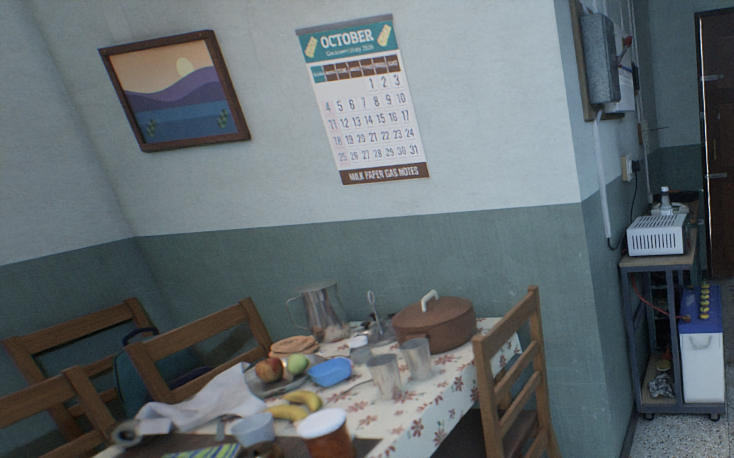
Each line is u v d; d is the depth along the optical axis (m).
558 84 1.418
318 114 1.579
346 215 1.694
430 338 1.432
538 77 1.421
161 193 1.795
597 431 1.837
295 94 1.569
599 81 1.589
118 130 1.732
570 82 1.474
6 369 1.538
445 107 1.499
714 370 2.141
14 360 1.518
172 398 1.403
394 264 1.730
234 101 1.596
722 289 3.859
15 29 1.592
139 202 1.827
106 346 1.790
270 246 1.795
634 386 2.195
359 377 1.375
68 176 1.706
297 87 1.559
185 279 1.921
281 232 1.765
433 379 1.316
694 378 2.173
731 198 3.837
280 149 1.648
